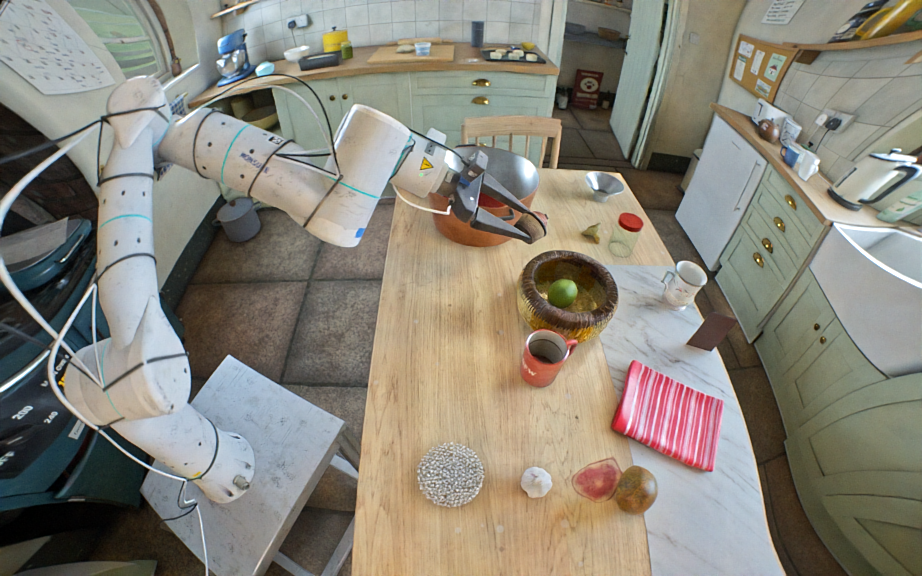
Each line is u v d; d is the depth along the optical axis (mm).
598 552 495
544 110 1906
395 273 891
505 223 676
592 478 579
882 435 783
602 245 971
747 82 1765
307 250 2082
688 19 1733
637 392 668
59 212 1047
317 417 724
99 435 838
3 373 622
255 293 1860
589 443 621
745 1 1536
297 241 2137
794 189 1141
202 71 1697
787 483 1121
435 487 573
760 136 1419
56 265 773
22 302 254
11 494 640
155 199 1537
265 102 2291
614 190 1089
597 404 670
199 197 1975
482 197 1069
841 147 1176
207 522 551
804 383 1172
